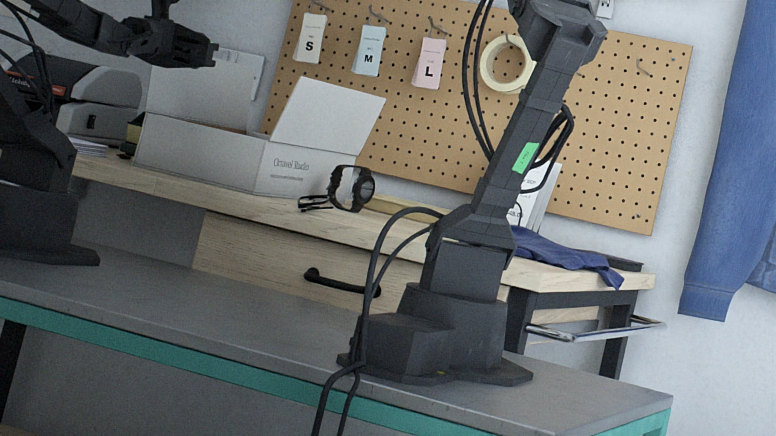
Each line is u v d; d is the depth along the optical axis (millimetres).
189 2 2807
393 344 1511
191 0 2807
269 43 2751
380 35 2628
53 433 2725
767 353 2432
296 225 2040
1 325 2790
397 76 2655
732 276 2400
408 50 2658
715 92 2527
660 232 2510
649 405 1743
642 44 2553
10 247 1782
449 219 1674
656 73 2538
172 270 1974
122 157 2336
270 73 2740
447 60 2637
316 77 2694
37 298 1566
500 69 2609
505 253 1719
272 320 1728
